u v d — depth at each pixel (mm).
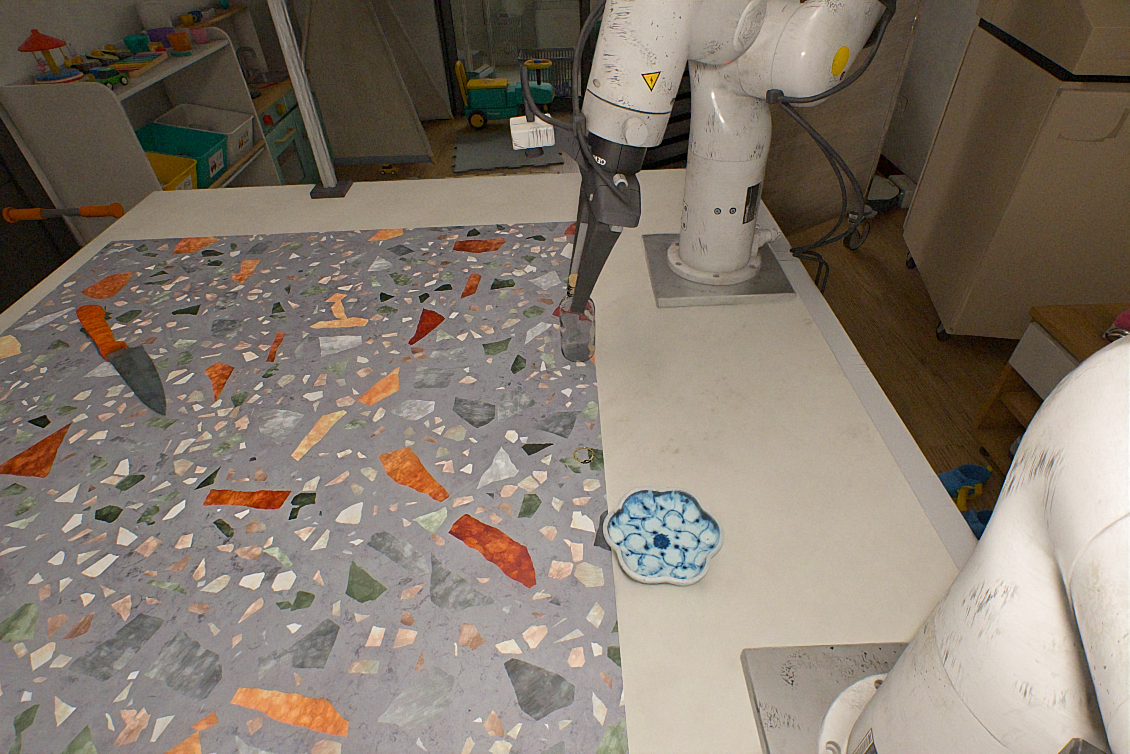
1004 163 1604
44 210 1627
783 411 613
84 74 1885
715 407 621
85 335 756
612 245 557
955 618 245
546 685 411
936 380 1839
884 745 303
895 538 494
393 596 466
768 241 812
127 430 620
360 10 3067
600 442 584
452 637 439
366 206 1033
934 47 2597
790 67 571
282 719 400
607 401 633
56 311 802
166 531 521
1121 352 189
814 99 583
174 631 450
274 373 684
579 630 440
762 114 679
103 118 1693
